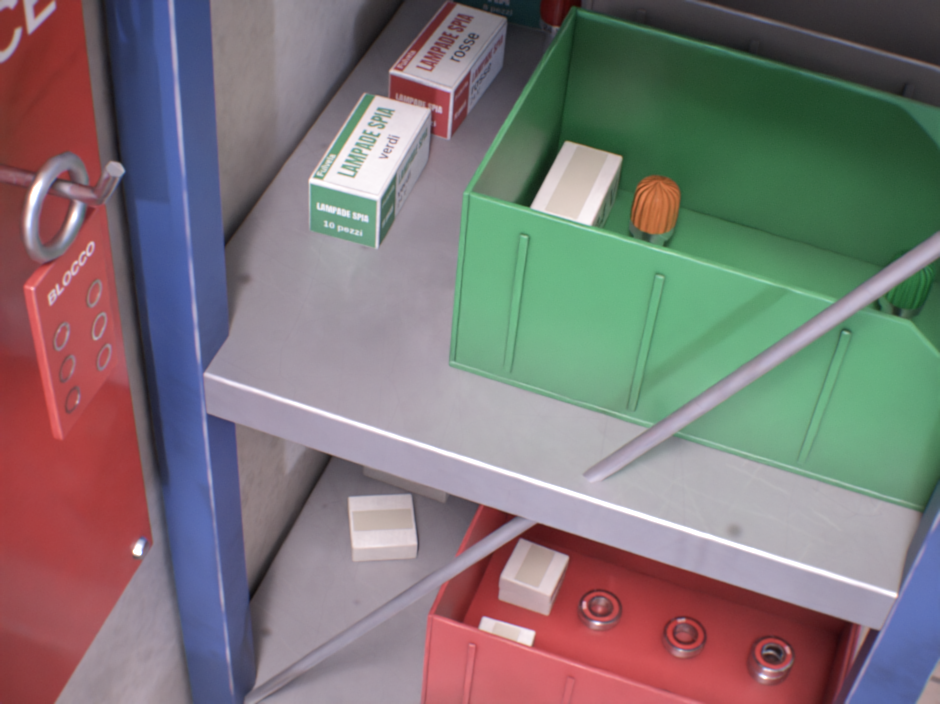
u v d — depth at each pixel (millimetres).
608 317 650
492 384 701
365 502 1016
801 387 640
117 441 654
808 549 649
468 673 879
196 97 592
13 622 603
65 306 502
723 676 958
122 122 596
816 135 729
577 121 773
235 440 763
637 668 958
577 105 766
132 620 794
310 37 790
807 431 654
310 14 779
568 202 738
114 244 641
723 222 783
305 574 993
